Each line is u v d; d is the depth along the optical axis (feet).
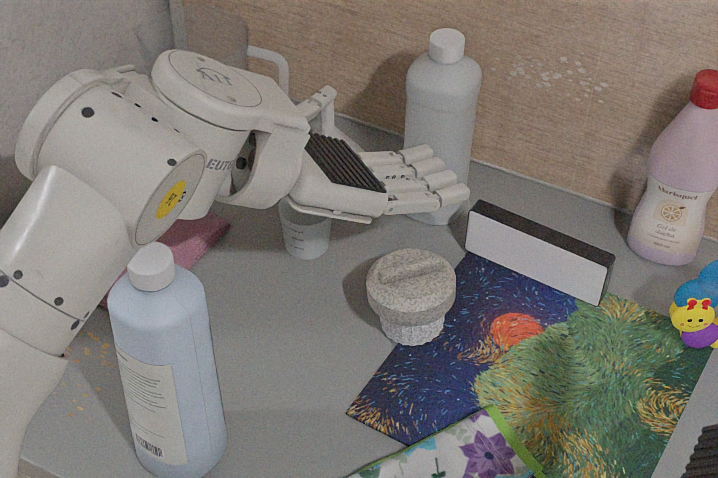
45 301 2.349
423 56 3.443
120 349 2.668
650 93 3.467
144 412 2.799
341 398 3.225
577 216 3.804
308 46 4.029
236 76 2.514
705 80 3.176
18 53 3.561
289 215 3.651
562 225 3.770
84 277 2.158
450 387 3.245
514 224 3.471
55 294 2.137
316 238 3.549
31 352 2.129
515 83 3.692
